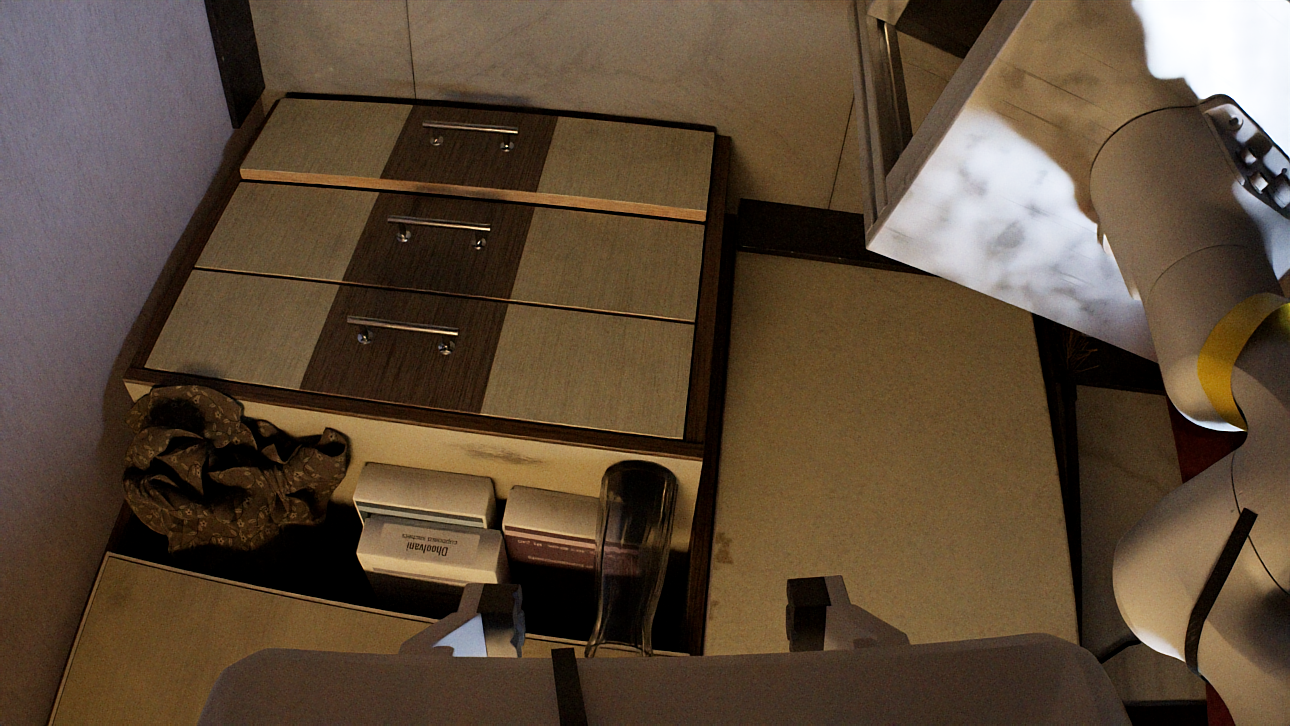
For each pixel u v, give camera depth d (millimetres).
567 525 1077
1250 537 514
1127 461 1454
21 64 777
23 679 863
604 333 1128
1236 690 493
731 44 1260
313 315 1115
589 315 1144
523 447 1048
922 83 1272
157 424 1040
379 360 1081
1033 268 860
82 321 971
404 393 1055
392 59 1315
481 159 1278
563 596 1187
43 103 830
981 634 1053
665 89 1324
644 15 1238
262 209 1222
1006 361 1310
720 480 1164
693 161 1302
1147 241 686
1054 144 756
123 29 955
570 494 1106
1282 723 450
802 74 1284
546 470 1076
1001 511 1158
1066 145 754
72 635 973
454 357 1091
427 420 1036
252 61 1296
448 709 197
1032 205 806
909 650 214
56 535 941
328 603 1022
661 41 1266
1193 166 678
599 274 1185
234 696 196
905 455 1202
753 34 1245
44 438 910
